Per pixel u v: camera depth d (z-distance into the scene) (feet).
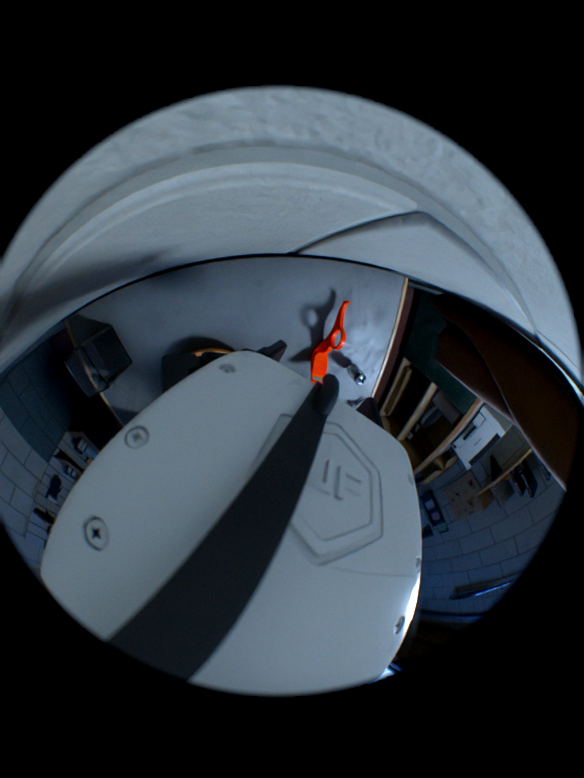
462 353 0.832
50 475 1.919
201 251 0.358
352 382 1.068
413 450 4.536
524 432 0.302
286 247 0.441
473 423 2.192
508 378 0.430
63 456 2.751
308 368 0.964
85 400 4.165
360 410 0.424
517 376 0.361
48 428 2.331
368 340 0.882
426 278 0.532
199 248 0.311
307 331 0.822
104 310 0.561
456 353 0.897
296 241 0.336
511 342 0.389
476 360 0.716
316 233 0.241
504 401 0.508
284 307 0.735
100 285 0.290
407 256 0.261
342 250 0.403
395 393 4.947
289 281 0.660
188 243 0.236
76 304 0.350
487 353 0.572
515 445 1.384
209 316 0.717
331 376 0.204
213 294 0.656
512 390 0.404
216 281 0.622
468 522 2.197
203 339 0.783
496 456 1.949
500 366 0.484
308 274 0.645
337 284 0.679
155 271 0.514
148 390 0.922
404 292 0.699
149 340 0.730
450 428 3.798
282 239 0.314
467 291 0.346
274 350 0.359
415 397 5.099
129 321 0.641
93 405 4.282
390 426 5.438
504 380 0.463
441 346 1.042
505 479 1.247
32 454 1.408
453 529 2.660
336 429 0.172
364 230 0.183
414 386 4.718
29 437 1.428
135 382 0.870
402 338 4.202
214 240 0.260
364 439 0.181
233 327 0.768
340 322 0.713
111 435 4.792
